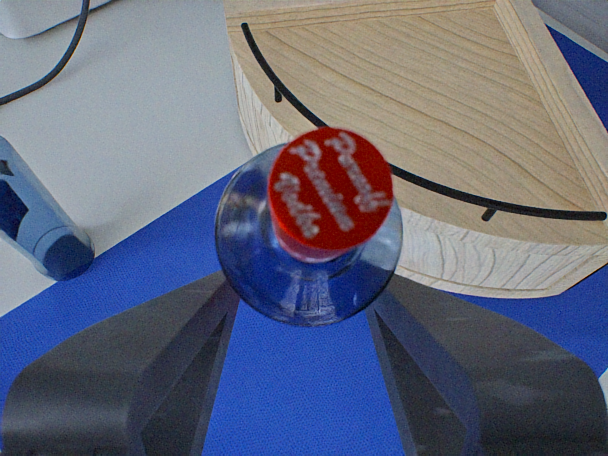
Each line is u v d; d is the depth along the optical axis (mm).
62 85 409
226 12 296
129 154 376
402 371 114
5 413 70
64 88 407
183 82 412
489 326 88
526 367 72
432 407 107
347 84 291
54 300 318
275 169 53
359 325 313
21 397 70
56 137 383
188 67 421
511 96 288
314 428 283
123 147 379
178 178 366
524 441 69
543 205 253
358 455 277
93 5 439
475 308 98
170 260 333
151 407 78
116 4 458
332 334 310
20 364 299
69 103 400
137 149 378
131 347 82
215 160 374
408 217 257
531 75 292
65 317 313
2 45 431
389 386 118
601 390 69
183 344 93
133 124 390
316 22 313
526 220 248
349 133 53
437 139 272
